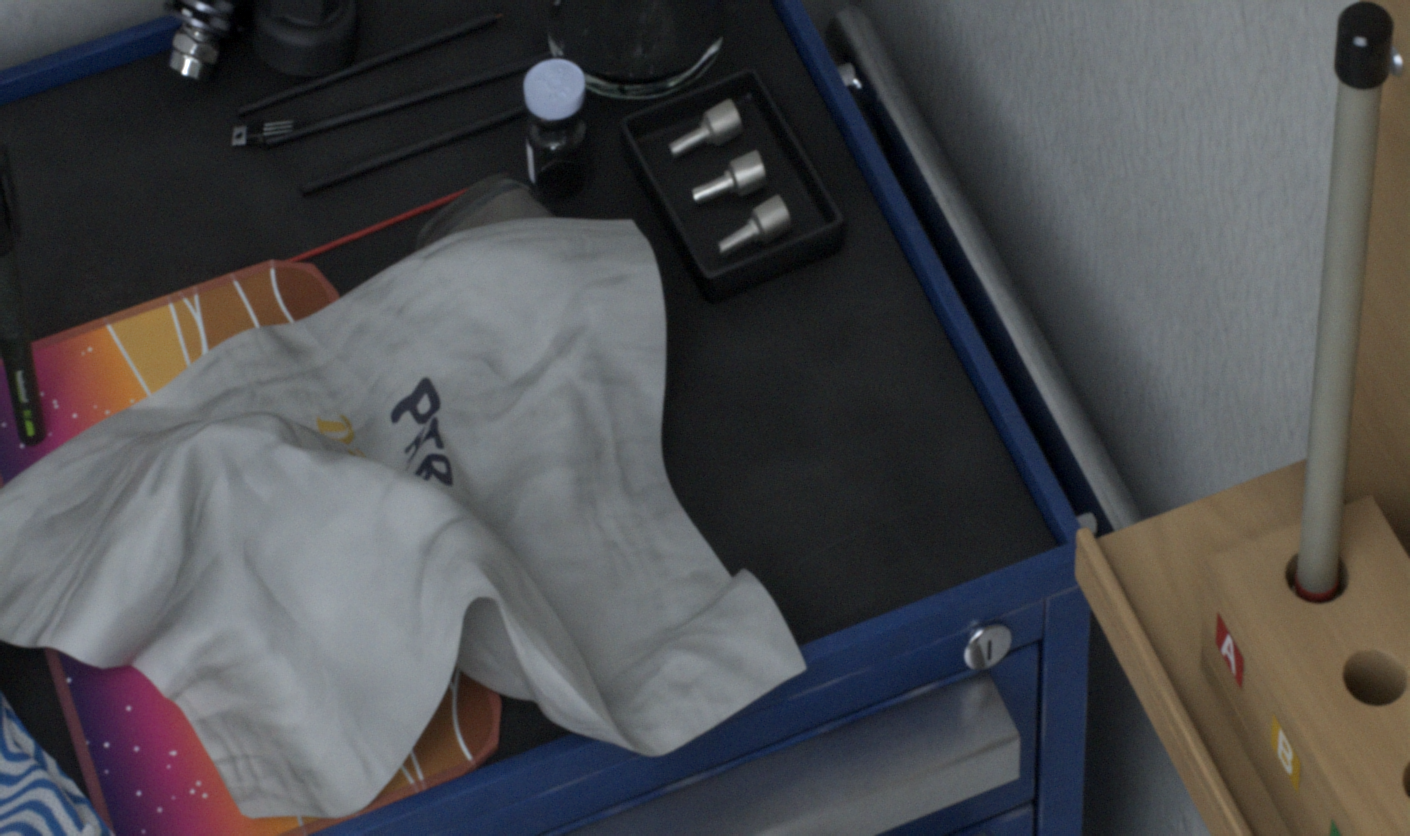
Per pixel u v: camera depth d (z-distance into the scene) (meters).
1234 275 1.707
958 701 1.726
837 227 1.831
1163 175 1.758
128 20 1.962
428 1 1.956
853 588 1.723
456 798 1.652
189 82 1.928
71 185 1.889
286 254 1.856
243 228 1.868
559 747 1.664
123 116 1.916
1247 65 1.637
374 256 1.853
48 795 1.651
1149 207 1.784
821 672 1.695
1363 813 1.459
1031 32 1.874
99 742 1.684
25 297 1.846
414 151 1.889
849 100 1.888
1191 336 1.773
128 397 1.802
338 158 1.893
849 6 2.135
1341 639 1.508
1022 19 1.882
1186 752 1.545
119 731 1.687
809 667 1.690
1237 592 1.523
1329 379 1.454
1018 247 1.968
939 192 1.957
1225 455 1.770
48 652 1.715
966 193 2.025
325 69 1.916
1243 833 1.512
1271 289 1.672
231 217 1.872
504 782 1.658
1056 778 1.799
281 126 1.908
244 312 1.831
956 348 1.805
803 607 1.717
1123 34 1.762
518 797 1.667
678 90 1.912
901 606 1.716
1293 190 1.624
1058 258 1.916
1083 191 1.860
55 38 1.951
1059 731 1.780
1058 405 1.870
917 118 1.990
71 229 1.872
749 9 1.944
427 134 1.900
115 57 1.936
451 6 1.953
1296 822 1.510
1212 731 1.552
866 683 1.710
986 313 1.913
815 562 1.732
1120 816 2.035
